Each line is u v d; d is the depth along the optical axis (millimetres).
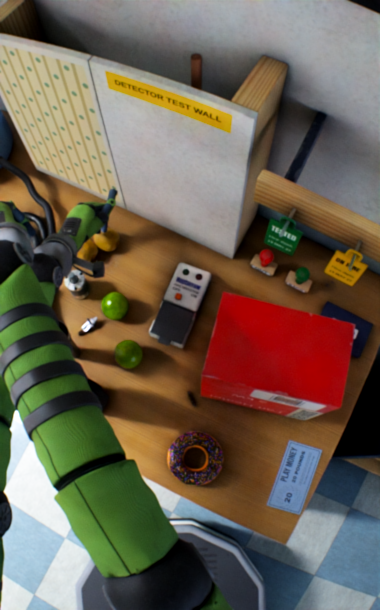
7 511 538
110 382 936
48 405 409
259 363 696
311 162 800
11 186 1082
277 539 835
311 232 1009
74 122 805
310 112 689
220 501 861
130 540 371
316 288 997
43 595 1512
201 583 377
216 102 591
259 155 743
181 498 1653
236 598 1300
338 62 570
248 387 692
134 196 974
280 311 720
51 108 794
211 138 667
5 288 470
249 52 634
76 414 412
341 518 1617
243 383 686
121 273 1009
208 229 945
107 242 989
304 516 1625
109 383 935
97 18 698
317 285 999
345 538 1590
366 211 840
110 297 928
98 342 962
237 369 693
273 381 687
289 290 996
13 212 727
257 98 594
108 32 722
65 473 384
